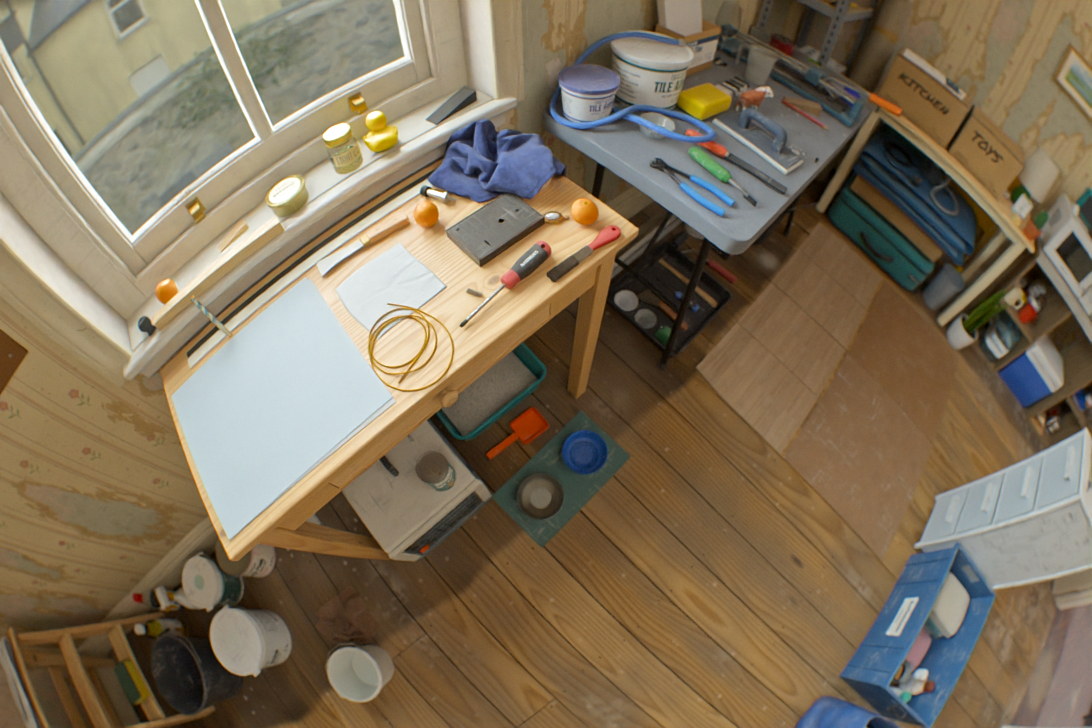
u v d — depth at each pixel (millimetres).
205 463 580
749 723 947
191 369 662
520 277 718
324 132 776
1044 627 793
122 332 600
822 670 1002
